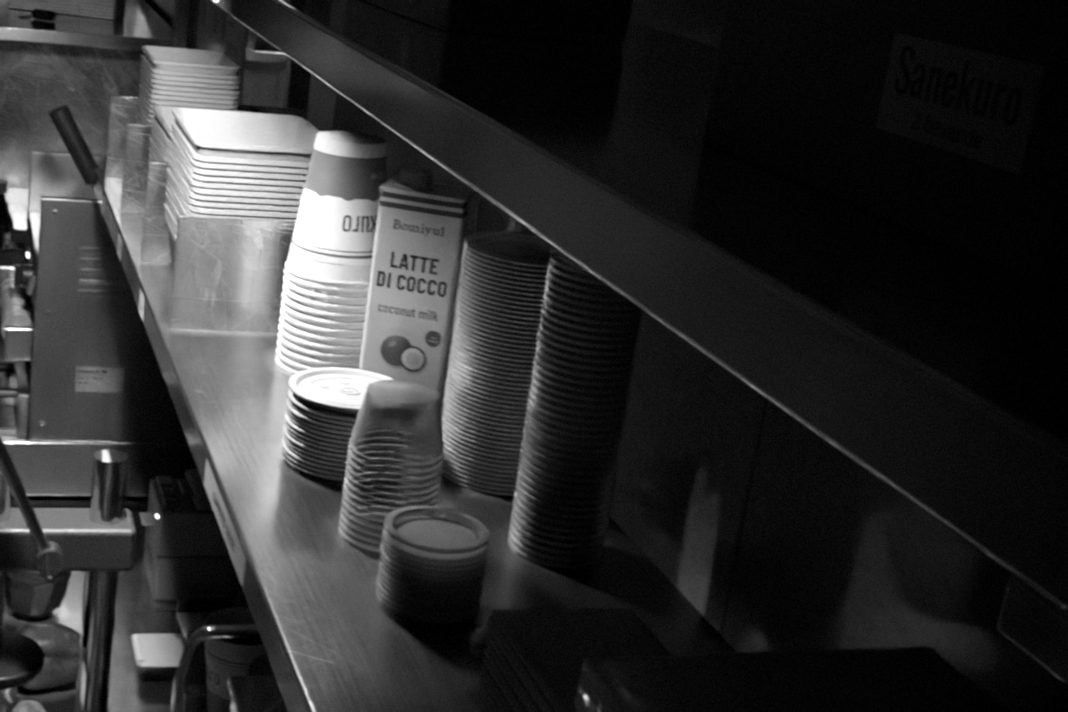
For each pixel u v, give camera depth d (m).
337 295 1.350
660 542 1.132
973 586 0.792
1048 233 0.418
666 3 1.159
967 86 0.450
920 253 0.444
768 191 0.515
